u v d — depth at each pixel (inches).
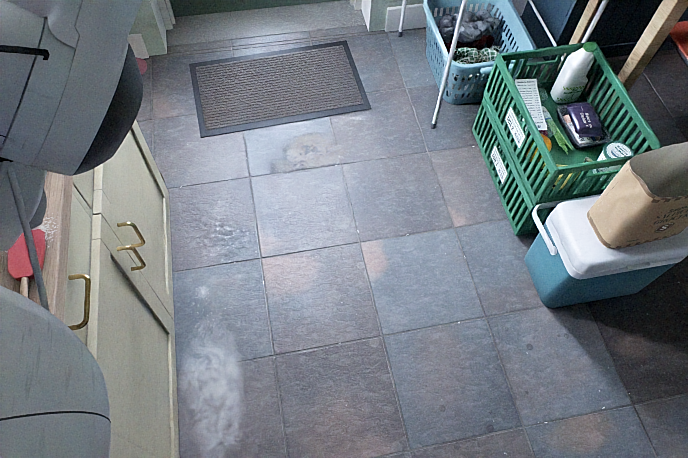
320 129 85.46
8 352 8.29
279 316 69.47
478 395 65.13
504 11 88.52
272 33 96.26
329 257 73.99
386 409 63.97
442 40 82.17
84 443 8.47
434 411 64.04
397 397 64.78
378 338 68.34
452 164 82.68
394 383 65.61
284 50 94.07
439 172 81.84
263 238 75.19
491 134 78.65
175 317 69.05
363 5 98.07
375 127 86.00
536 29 95.74
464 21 88.16
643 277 66.81
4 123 12.82
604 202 58.59
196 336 67.84
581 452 62.22
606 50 93.69
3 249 19.09
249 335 68.08
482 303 71.17
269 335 68.15
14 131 13.02
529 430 63.26
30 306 9.19
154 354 55.34
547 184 65.33
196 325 68.57
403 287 72.02
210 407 63.54
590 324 70.13
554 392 65.57
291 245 74.76
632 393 65.81
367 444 61.95
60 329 9.26
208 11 97.29
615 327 70.04
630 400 65.42
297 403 64.04
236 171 80.88
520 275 73.40
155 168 68.67
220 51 93.77
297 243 74.95
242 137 84.19
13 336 8.52
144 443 47.48
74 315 37.48
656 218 55.44
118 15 14.48
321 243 75.06
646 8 87.62
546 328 69.68
